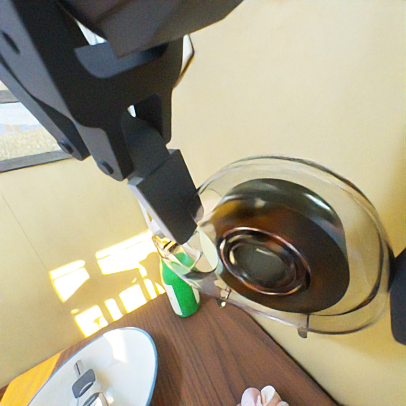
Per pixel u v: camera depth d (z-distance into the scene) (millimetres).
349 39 77
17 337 1092
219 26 136
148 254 1417
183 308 280
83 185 1159
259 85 123
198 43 163
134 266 1376
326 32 83
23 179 1021
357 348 129
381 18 68
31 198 1047
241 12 116
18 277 1061
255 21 110
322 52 87
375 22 69
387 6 66
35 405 196
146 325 294
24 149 1004
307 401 166
